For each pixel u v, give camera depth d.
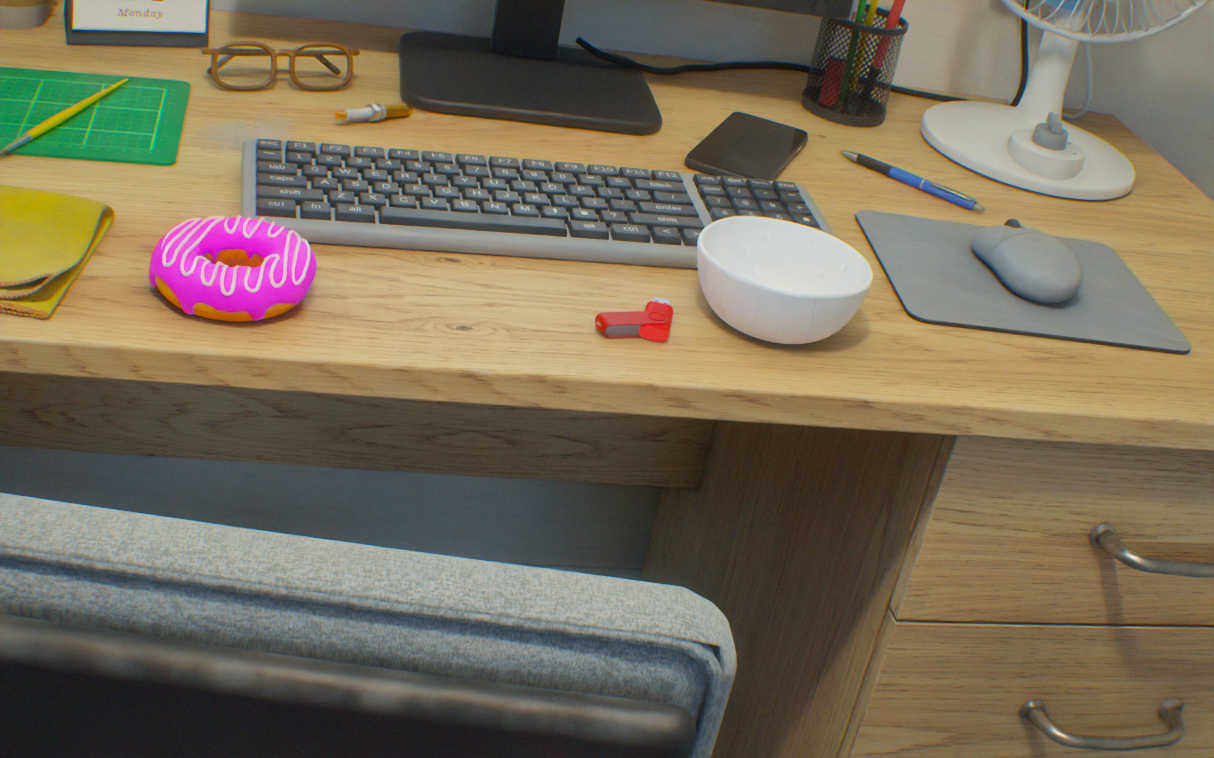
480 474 1.614
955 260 1.242
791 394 1.018
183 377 0.945
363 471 1.796
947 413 1.044
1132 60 1.680
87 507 0.513
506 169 1.194
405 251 1.100
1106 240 1.353
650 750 0.503
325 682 0.492
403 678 0.498
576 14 1.565
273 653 0.500
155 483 1.763
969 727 1.226
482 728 0.497
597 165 1.228
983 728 1.229
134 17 1.356
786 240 1.131
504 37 1.462
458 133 1.308
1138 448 1.111
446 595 0.510
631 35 1.585
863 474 1.235
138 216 1.080
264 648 0.510
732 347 1.057
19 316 0.937
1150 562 1.115
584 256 1.129
